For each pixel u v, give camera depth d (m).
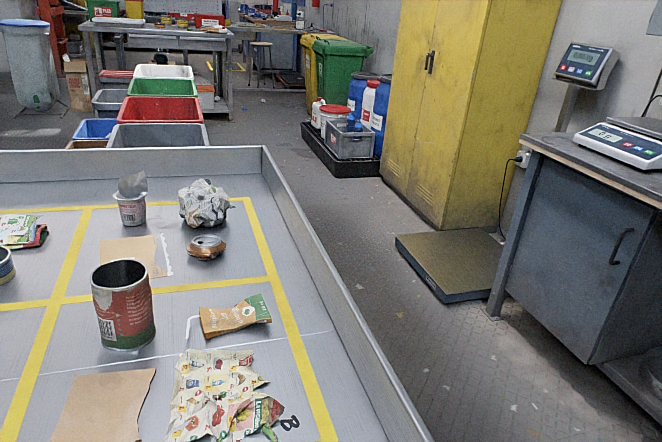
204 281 0.798
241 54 9.761
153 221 0.978
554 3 2.390
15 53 5.882
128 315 0.615
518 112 2.638
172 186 1.150
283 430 0.542
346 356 0.660
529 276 1.958
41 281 0.762
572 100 2.241
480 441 1.573
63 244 0.869
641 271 1.538
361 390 0.606
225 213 0.998
